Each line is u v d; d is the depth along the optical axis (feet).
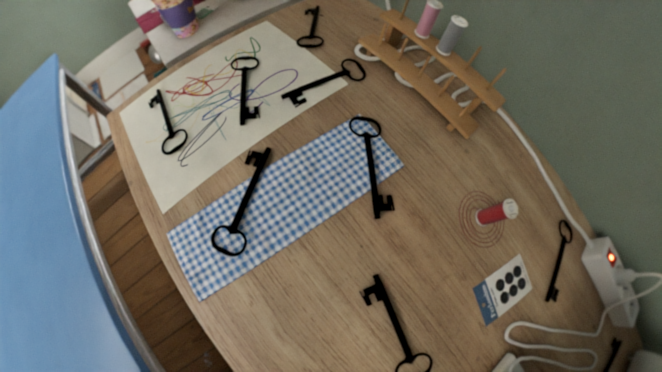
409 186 0.940
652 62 0.310
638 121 0.467
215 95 1.079
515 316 0.771
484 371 0.711
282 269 0.852
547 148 0.999
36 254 0.948
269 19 1.259
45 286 0.897
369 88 1.084
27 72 2.880
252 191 0.904
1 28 1.847
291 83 1.091
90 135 3.727
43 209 1.031
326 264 0.856
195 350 2.820
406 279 0.836
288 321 0.798
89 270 0.938
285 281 0.839
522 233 0.875
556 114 0.847
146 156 0.989
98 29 3.545
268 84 1.091
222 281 0.831
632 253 0.677
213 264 0.848
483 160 0.978
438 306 0.803
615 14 0.349
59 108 1.327
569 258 0.829
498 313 0.780
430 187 0.939
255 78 1.105
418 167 0.965
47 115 1.258
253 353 0.762
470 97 1.087
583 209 0.929
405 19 0.995
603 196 0.776
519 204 0.915
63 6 2.582
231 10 1.308
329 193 0.925
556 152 0.956
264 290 0.830
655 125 0.398
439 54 0.920
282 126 1.020
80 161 3.639
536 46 0.741
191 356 2.791
